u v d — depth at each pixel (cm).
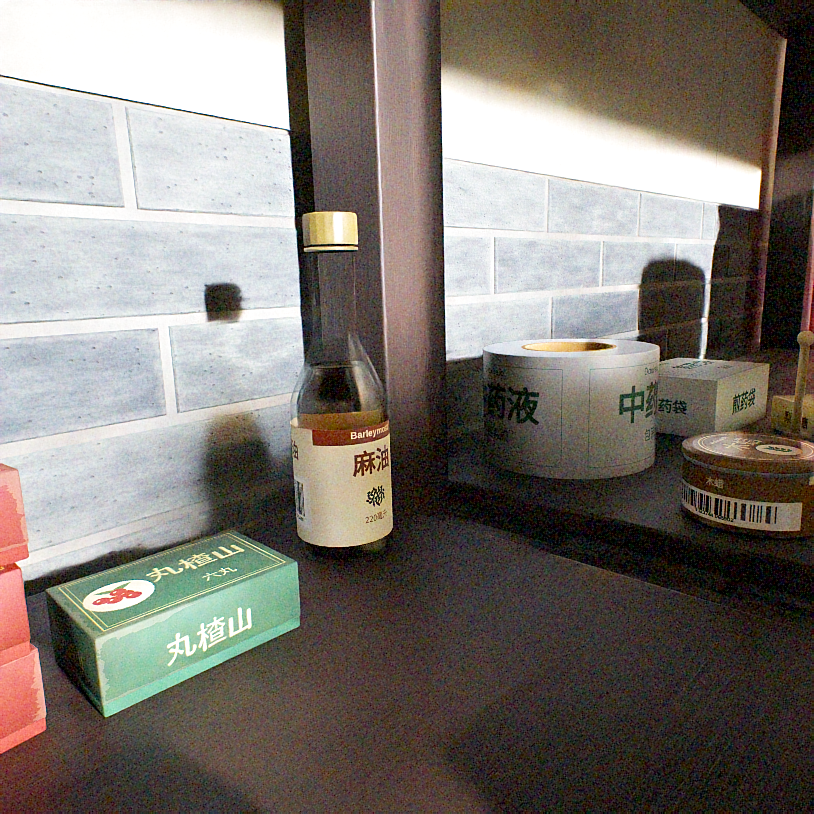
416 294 47.9
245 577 29.4
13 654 23.4
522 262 74.3
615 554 85.9
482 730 24.0
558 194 78.4
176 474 45.9
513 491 50.2
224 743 23.8
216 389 47.5
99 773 22.7
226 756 23.2
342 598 34.2
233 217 47.2
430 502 51.7
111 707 25.6
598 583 35.0
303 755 23.1
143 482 44.2
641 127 91.9
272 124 48.5
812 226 127.9
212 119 45.3
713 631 30.2
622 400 51.8
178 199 43.8
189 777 22.3
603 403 51.4
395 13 43.5
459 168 64.5
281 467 52.5
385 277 45.4
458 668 27.8
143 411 43.6
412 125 45.7
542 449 52.9
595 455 52.1
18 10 36.3
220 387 47.7
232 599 28.7
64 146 38.6
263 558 31.4
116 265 41.3
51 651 30.3
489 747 23.2
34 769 23.0
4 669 23.6
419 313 48.4
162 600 27.5
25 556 23.6
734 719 24.4
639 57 89.1
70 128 38.7
